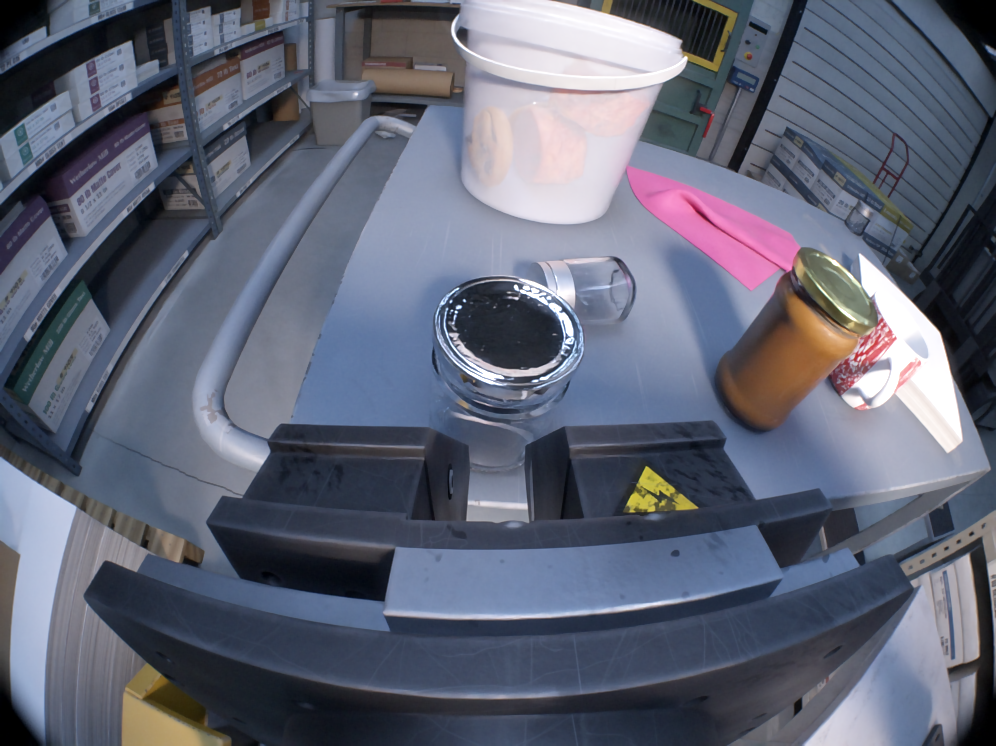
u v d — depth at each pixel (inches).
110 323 42.36
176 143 48.26
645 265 14.58
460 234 13.93
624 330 12.24
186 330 48.78
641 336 12.21
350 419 9.14
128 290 46.48
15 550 12.37
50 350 29.54
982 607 12.36
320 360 9.97
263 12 55.75
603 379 10.96
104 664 15.13
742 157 112.22
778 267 16.93
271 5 54.83
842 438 11.06
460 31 93.50
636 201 17.80
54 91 18.89
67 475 31.83
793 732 7.69
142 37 31.74
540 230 14.80
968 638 11.67
